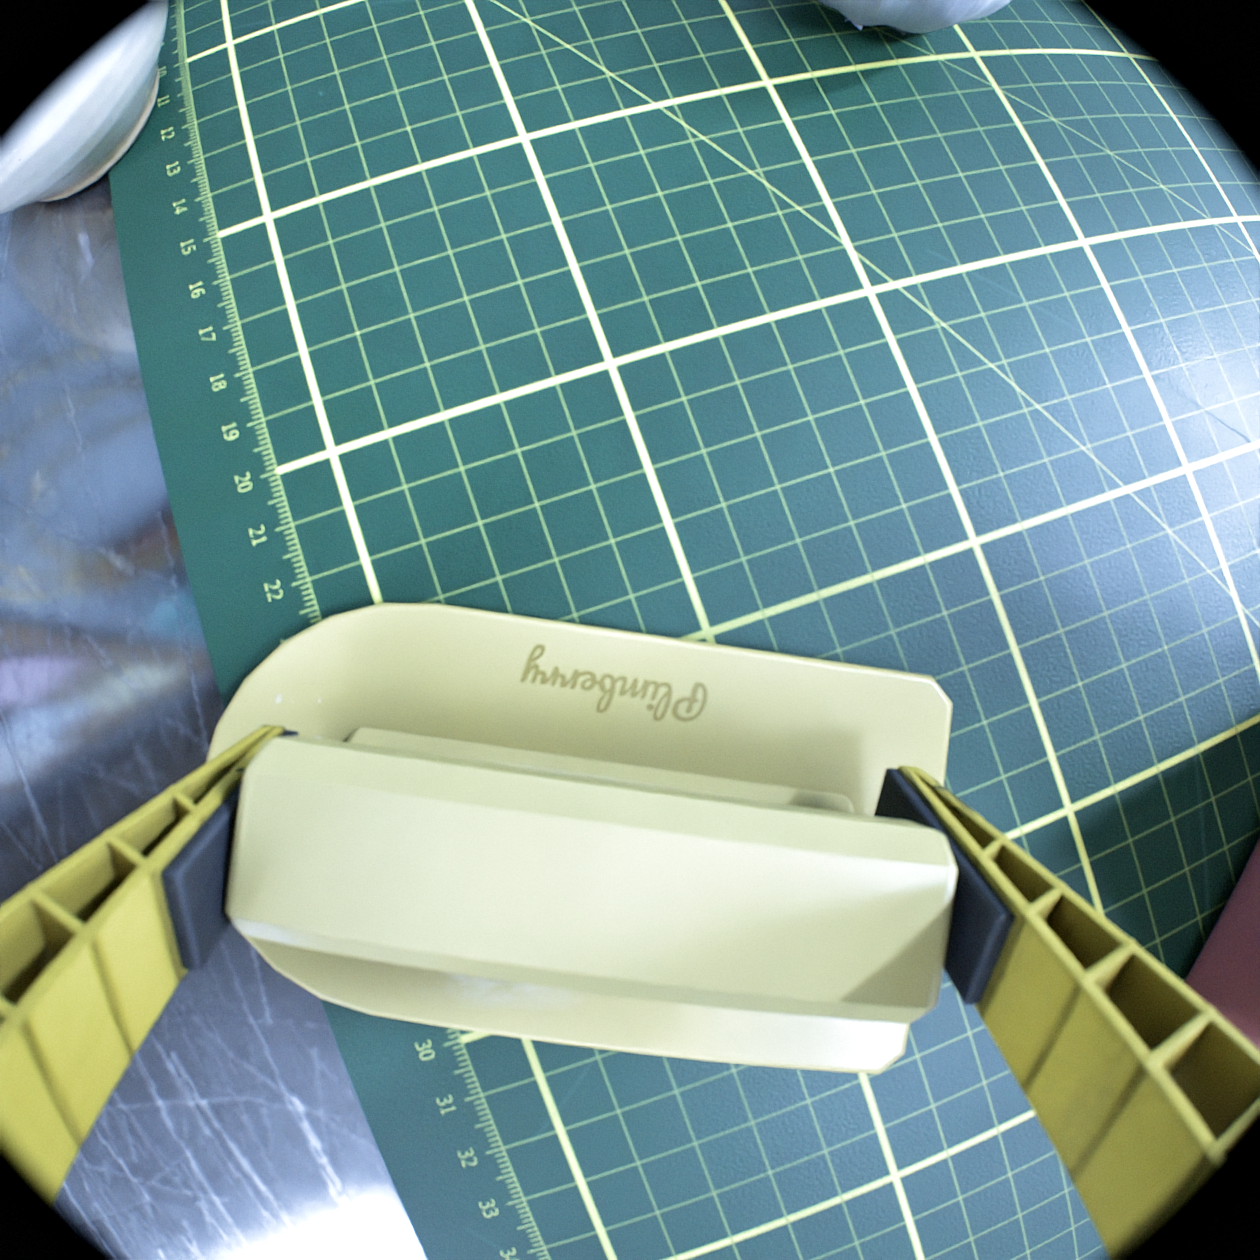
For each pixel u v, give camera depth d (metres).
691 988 0.072
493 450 0.116
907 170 0.124
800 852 0.073
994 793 0.114
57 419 0.118
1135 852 0.114
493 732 0.107
